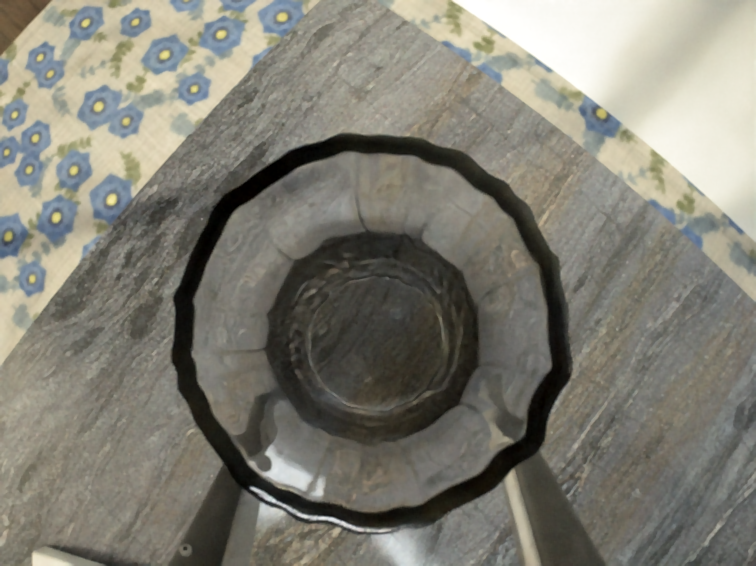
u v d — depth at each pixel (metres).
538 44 0.296
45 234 0.313
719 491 0.246
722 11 0.178
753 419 0.252
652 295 0.273
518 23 0.293
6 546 0.274
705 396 0.258
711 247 0.275
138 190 0.313
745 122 0.214
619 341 0.270
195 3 0.337
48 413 0.290
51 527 0.275
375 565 0.258
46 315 0.302
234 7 0.333
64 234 0.312
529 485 0.104
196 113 0.320
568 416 0.265
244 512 0.112
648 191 0.286
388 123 0.306
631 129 0.293
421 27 0.318
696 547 0.240
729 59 0.195
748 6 0.166
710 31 0.192
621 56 0.250
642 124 0.281
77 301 0.302
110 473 0.280
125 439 0.283
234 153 0.311
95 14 0.345
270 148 0.310
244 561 0.106
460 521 0.259
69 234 0.312
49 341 0.298
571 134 0.296
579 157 0.293
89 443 0.284
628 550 0.245
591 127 0.296
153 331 0.294
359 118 0.309
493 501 0.260
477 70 0.309
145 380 0.289
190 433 0.281
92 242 0.309
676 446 0.255
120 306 0.299
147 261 0.303
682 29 0.204
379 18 0.321
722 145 0.239
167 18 0.337
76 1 0.349
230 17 0.332
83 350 0.295
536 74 0.306
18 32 1.242
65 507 0.277
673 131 0.264
